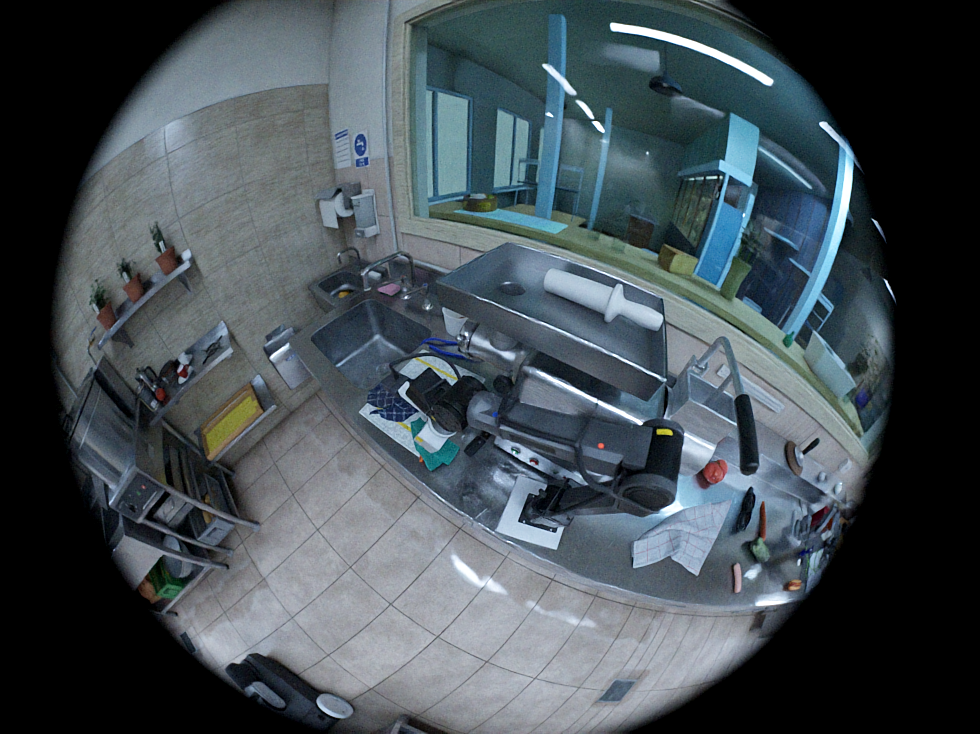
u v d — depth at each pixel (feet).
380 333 4.224
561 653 1.400
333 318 3.372
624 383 0.865
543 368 1.282
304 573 2.307
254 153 2.121
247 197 2.469
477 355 1.801
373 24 1.203
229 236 2.501
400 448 1.977
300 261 4.026
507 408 0.944
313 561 2.567
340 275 4.801
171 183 1.038
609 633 1.518
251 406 3.454
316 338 3.176
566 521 1.049
